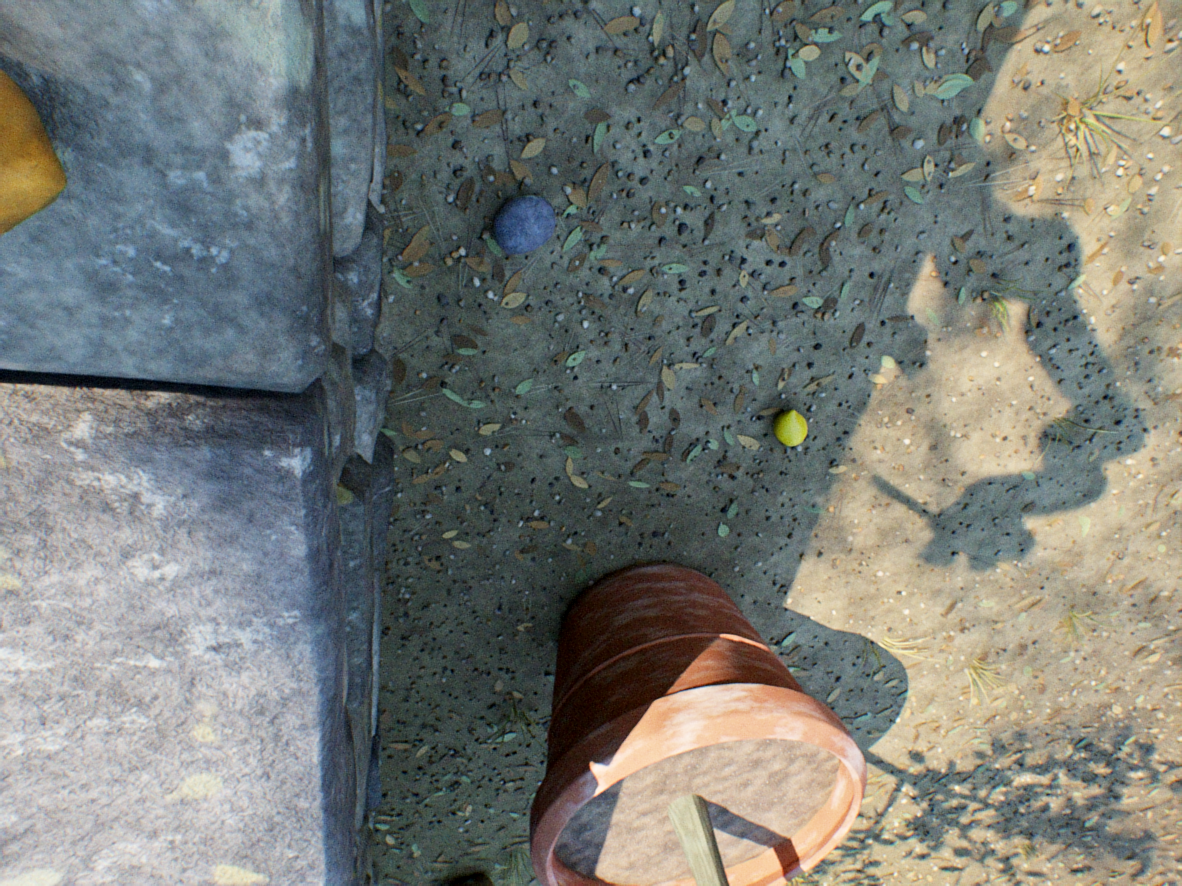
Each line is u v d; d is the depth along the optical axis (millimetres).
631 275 1069
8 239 259
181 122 248
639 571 1356
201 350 291
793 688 1138
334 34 508
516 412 1159
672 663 1113
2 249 260
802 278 1130
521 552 1321
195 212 264
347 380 597
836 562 1500
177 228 265
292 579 363
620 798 1117
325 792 466
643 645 1163
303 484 339
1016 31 988
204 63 240
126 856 452
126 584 345
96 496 318
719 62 934
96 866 450
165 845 455
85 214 258
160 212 261
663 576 1338
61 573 335
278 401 345
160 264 271
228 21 236
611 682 1126
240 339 292
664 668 1107
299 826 473
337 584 413
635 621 1225
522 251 966
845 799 1200
